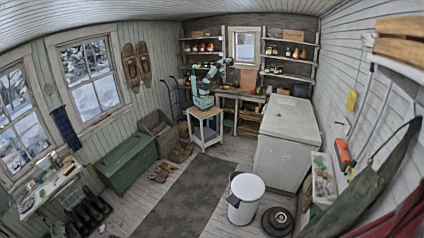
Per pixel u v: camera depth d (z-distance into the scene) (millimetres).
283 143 1375
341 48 959
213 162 2358
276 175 1606
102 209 1551
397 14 184
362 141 594
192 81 2180
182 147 2711
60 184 1012
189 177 2127
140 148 2005
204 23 2458
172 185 2011
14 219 602
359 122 656
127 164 1840
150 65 2237
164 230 1451
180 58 2923
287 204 1612
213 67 2124
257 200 1179
